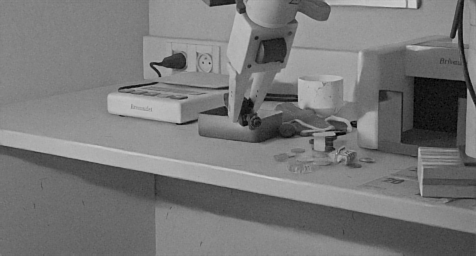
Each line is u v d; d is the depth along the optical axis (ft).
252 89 4.963
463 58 4.082
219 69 7.253
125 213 7.663
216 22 7.358
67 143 5.531
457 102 5.220
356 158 5.031
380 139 5.101
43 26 6.930
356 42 6.656
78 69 7.230
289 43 4.694
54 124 5.994
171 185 7.786
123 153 5.275
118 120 6.096
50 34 6.987
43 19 6.923
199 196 7.625
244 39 4.604
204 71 7.347
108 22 7.421
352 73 6.595
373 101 5.094
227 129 5.476
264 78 4.857
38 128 5.880
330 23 6.759
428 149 4.593
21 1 6.755
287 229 7.156
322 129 5.563
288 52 4.733
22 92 6.841
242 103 4.973
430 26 6.310
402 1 6.360
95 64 7.359
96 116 6.233
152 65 7.212
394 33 6.473
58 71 7.080
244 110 4.976
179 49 7.445
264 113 5.667
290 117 5.907
